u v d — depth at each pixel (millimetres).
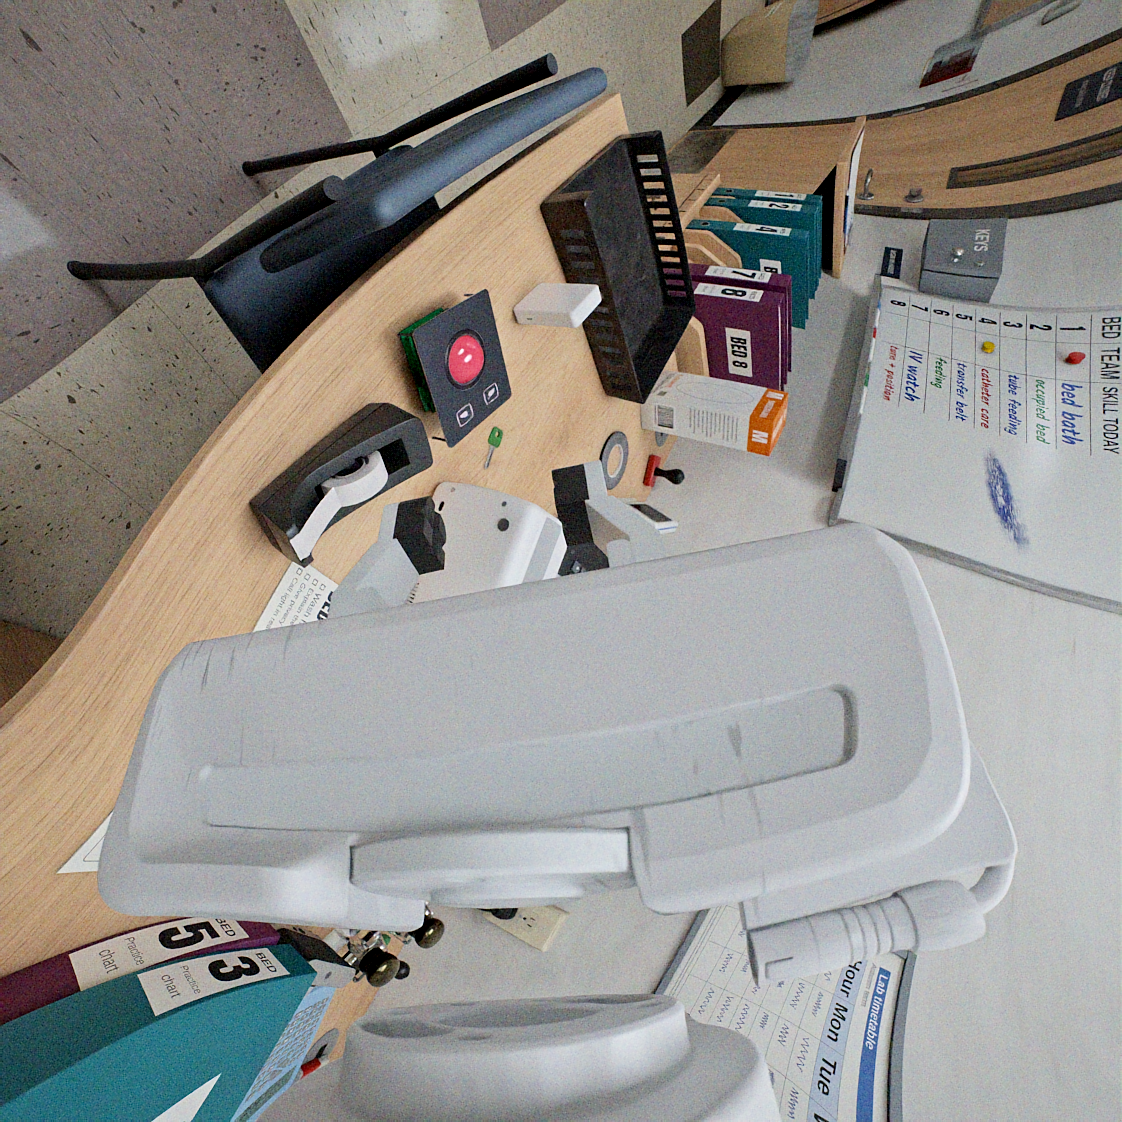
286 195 900
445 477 578
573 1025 68
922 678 90
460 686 110
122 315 733
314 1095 70
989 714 715
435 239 451
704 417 899
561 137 536
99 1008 293
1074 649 716
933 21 2246
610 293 633
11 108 614
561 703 104
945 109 1756
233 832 95
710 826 84
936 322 1153
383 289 425
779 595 108
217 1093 367
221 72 749
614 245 711
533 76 489
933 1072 535
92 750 302
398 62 983
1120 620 717
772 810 83
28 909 298
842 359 1182
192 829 96
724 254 1113
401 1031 78
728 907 698
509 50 1224
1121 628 711
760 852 80
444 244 463
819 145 1875
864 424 1054
